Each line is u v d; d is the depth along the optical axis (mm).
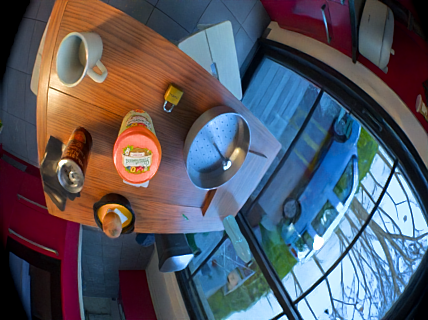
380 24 218
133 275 2020
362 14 299
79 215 327
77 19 116
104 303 2401
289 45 918
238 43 1092
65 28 103
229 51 661
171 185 506
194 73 346
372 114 478
